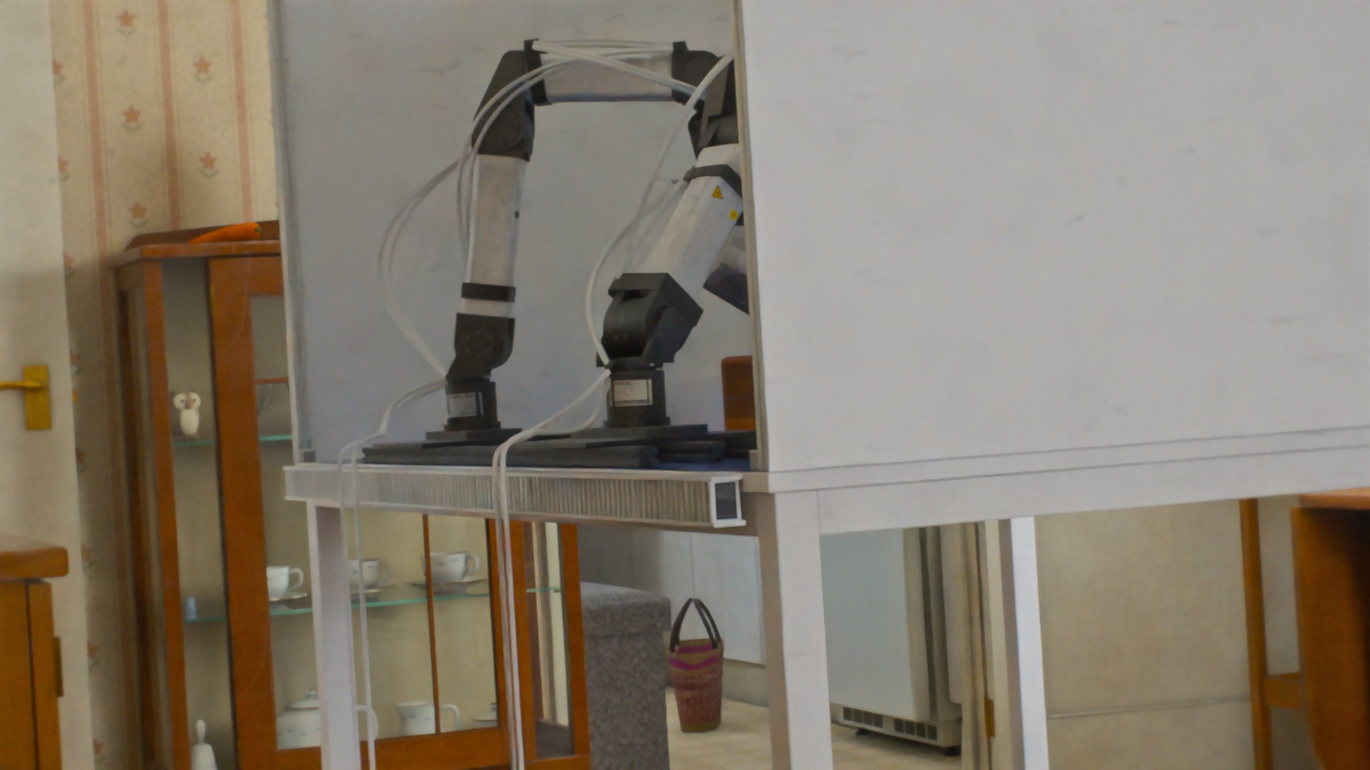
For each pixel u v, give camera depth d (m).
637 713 6.242
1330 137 2.536
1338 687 3.741
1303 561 3.724
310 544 3.661
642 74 3.096
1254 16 2.502
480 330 3.234
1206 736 5.446
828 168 2.321
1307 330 2.518
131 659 4.769
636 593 6.269
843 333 2.323
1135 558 5.426
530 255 3.824
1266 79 2.506
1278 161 2.509
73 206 4.748
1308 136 2.524
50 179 4.570
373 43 3.734
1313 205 2.525
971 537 5.409
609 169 3.875
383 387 3.729
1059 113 2.417
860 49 2.333
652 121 3.903
